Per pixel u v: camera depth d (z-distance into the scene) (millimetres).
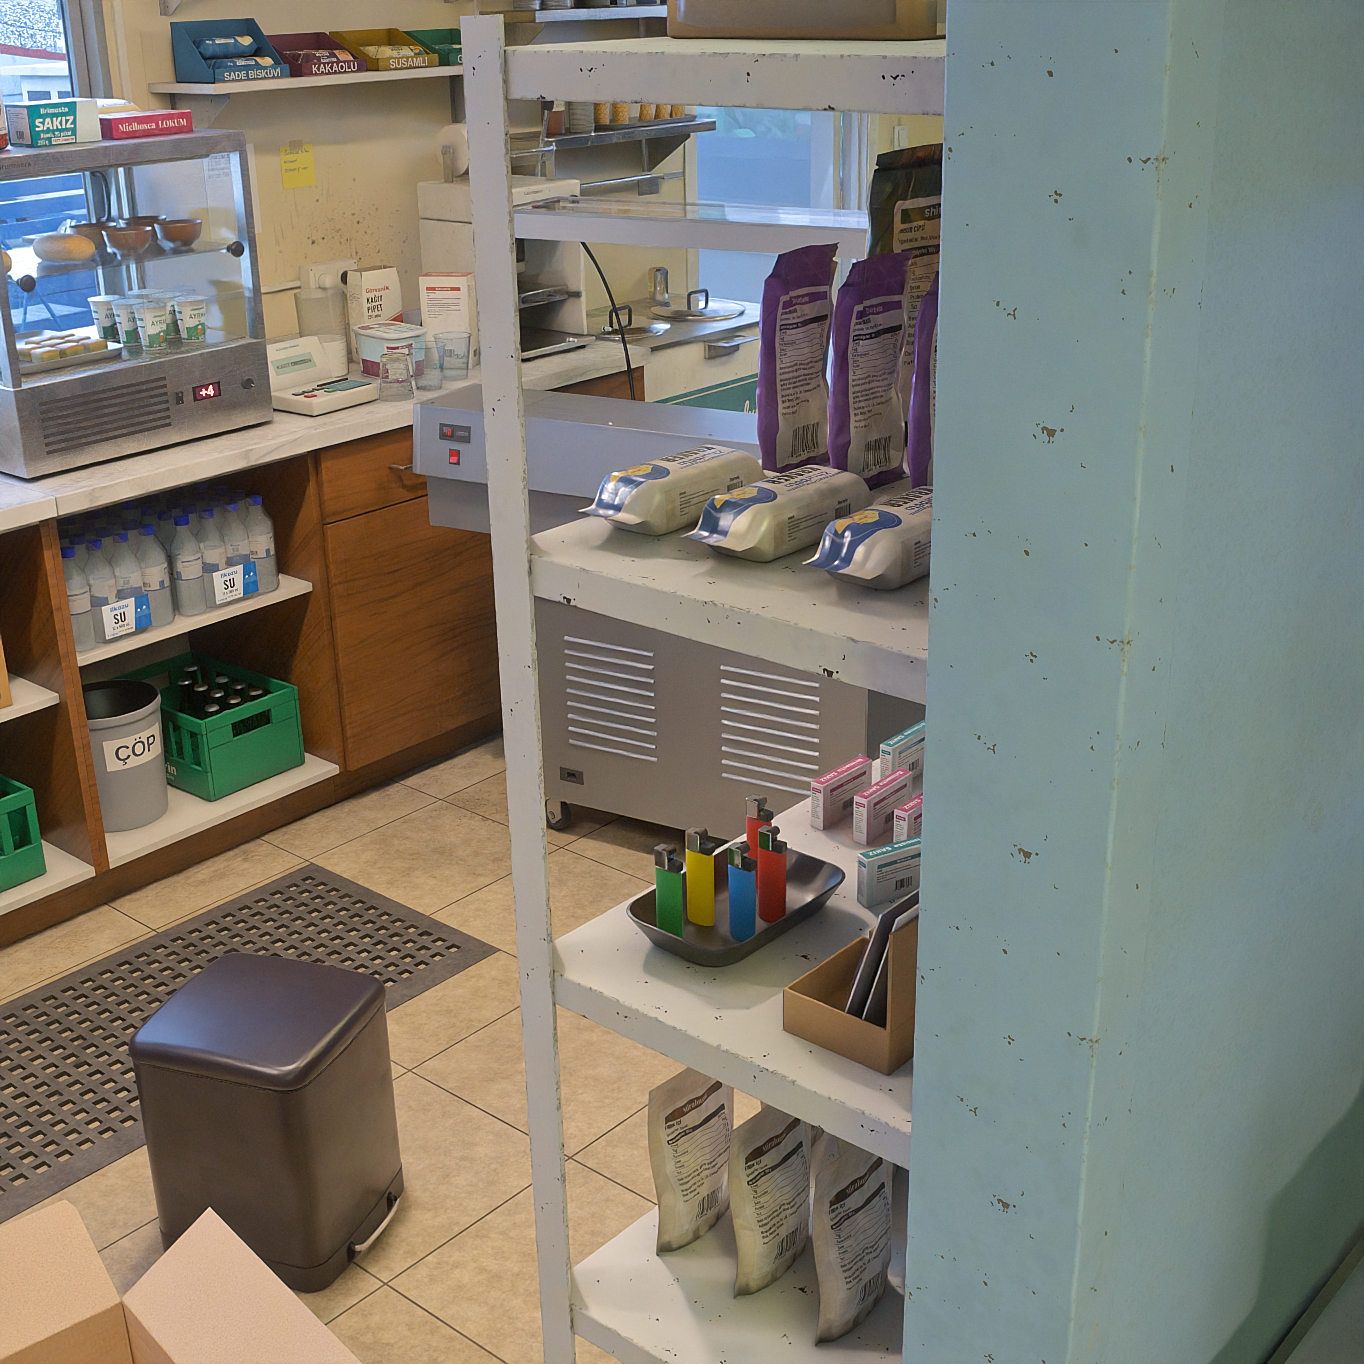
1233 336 863
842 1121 1191
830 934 1393
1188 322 808
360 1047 2667
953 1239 1028
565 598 1218
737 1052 1244
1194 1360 1194
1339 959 1231
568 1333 1480
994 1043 963
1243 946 1074
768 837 1377
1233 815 1010
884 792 1535
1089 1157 948
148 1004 3396
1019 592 867
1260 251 865
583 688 3835
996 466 854
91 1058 3228
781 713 3600
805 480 1237
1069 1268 975
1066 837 892
